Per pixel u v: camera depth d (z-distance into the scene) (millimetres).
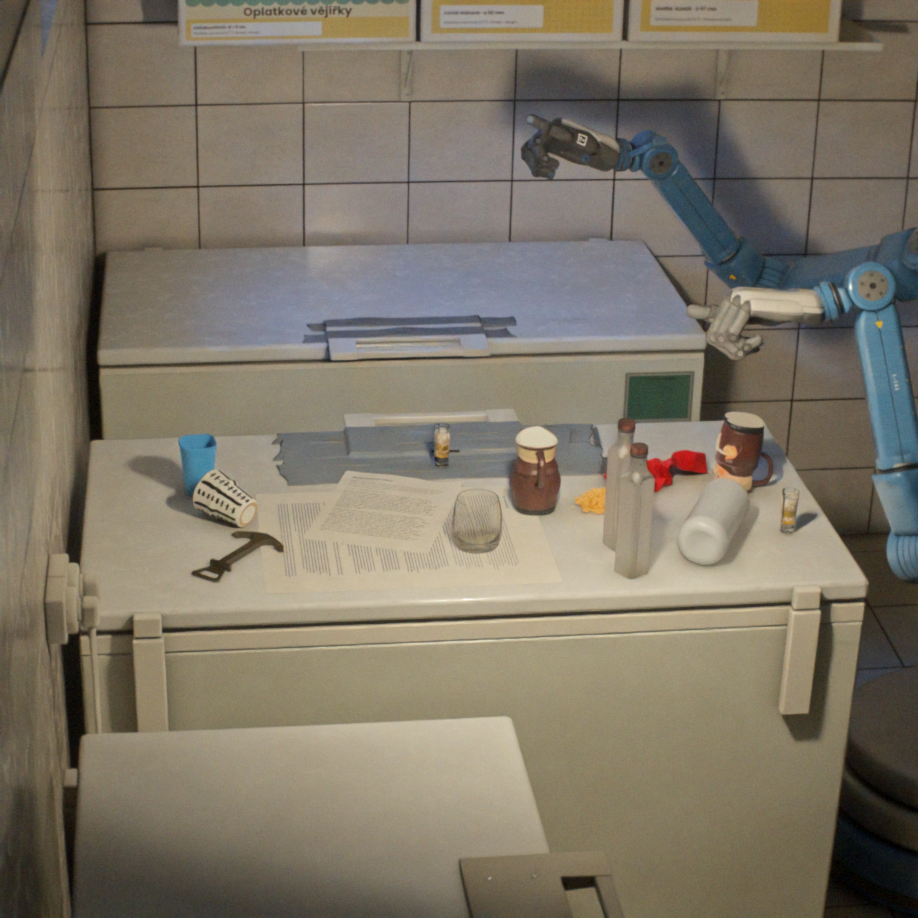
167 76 4691
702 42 4511
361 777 2816
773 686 3423
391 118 4804
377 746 2890
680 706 3416
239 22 4361
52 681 3019
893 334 3177
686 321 4453
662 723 3426
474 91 4801
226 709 3306
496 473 3709
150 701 3255
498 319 4430
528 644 3326
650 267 4776
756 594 3342
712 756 3468
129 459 3733
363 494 3618
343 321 4377
